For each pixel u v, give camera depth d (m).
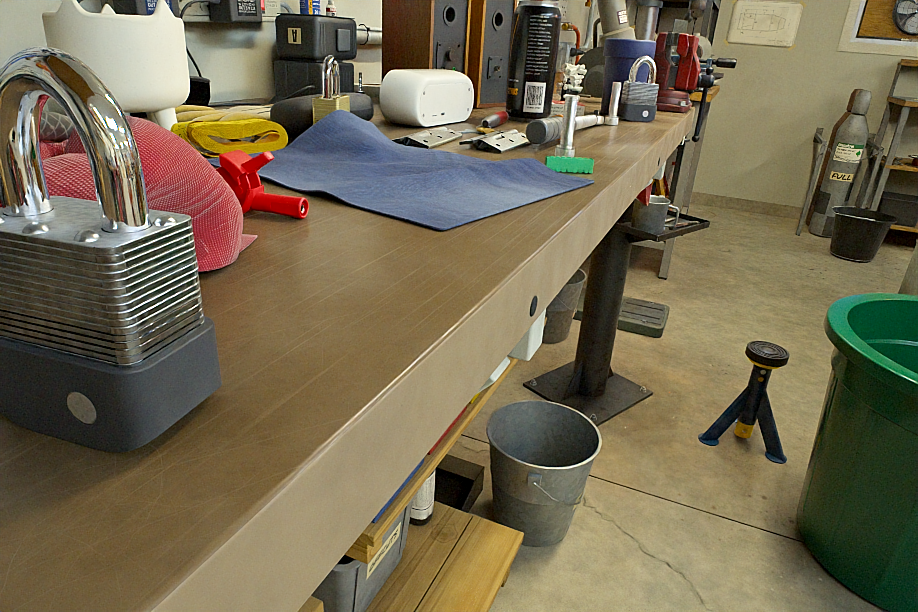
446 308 0.251
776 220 4.259
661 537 1.412
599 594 1.254
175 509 0.138
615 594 1.256
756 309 2.727
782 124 4.156
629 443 1.745
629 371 2.136
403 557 1.154
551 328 2.262
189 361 0.160
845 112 3.866
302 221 0.352
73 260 0.135
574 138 0.732
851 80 3.900
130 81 0.488
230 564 0.135
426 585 1.098
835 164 3.755
